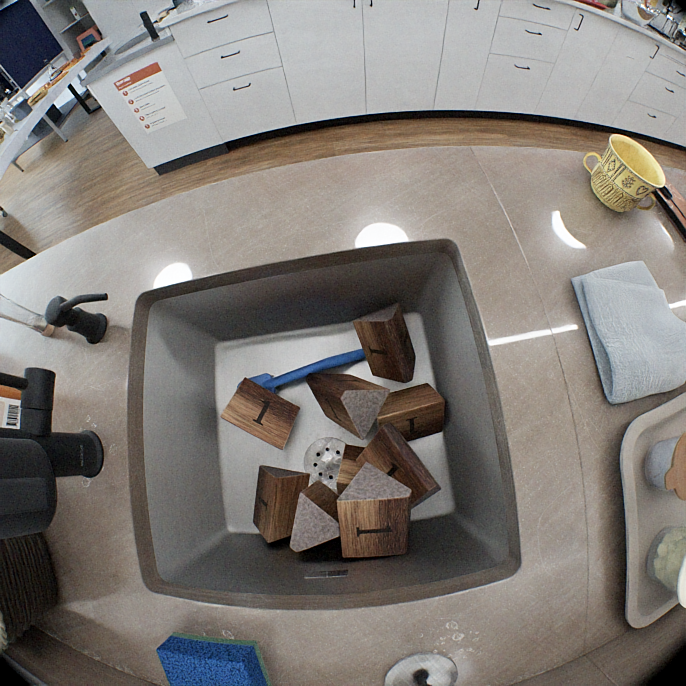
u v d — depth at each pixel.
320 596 0.220
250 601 0.211
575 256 0.278
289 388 0.485
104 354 0.295
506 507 0.230
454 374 0.373
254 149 1.681
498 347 0.257
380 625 0.186
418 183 0.326
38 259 0.375
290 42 1.067
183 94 1.214
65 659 0.142
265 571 0.282
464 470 0.357
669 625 0.102
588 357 0.242
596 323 0.237
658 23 0.659
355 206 0.322
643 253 0.271
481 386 0.292
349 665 0.172
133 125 1.290
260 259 0.311
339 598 0.214
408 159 0.341
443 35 1.053
